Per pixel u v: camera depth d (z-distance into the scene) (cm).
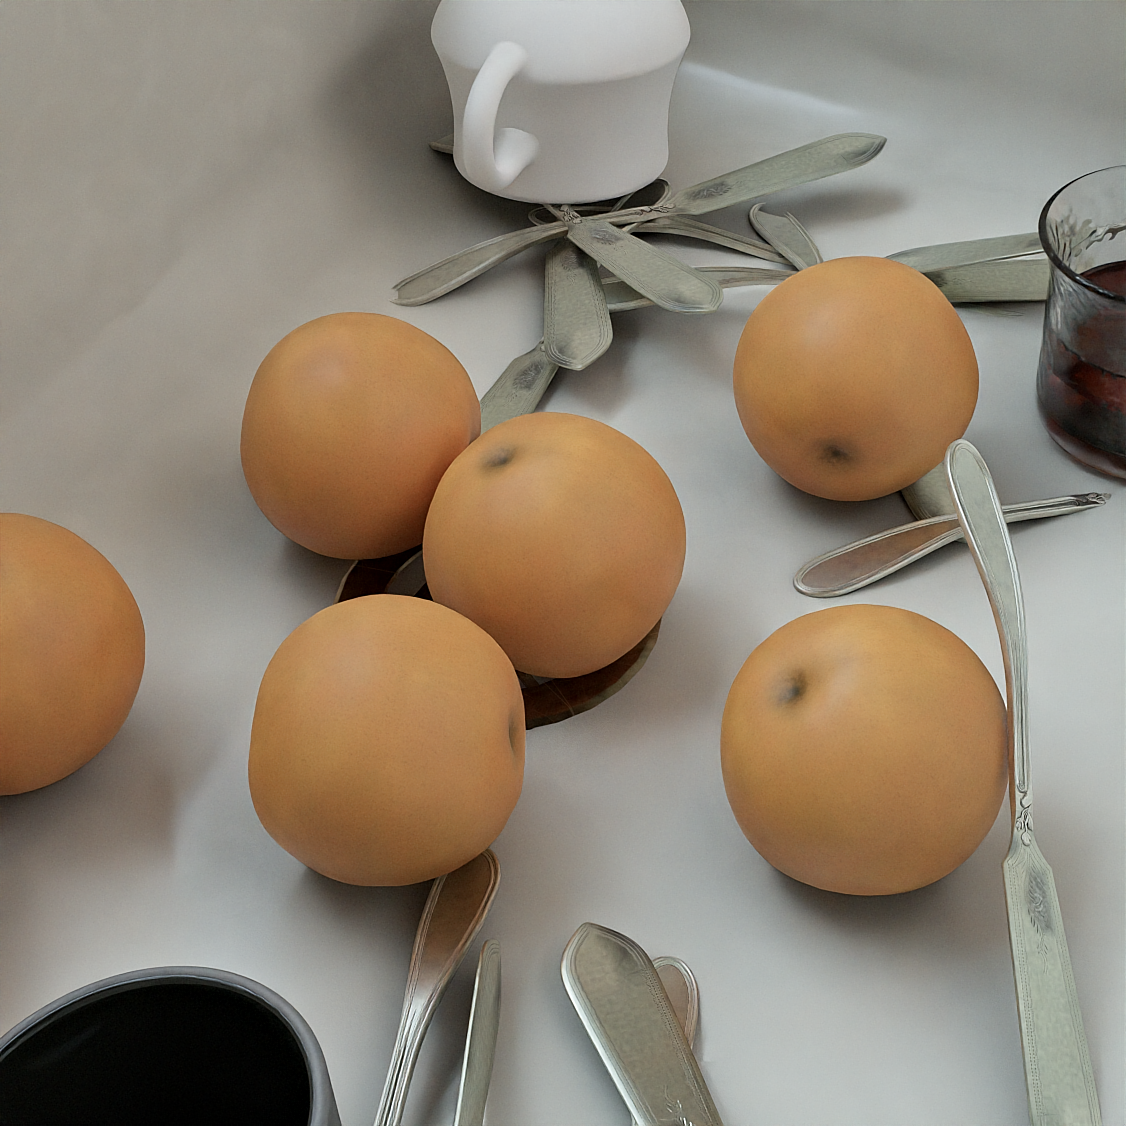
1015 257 67.5
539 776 55.2
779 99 78.6
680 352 68.3
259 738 49.6
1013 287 70.1
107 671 51.9
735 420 65.8
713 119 78.4
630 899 52.1
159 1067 43.8
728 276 68.7
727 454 64.6
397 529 57.9
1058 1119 46.3
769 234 72.3
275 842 53.6
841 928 51.3
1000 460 64.2
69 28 60.9
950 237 72.7
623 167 71.5
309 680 48.7
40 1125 42.9
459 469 55.7
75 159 63.0
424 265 71.8
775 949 50.9
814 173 72.3
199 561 61.2
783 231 72.7
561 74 68.2
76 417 65.0
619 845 53.4
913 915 51.5
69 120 62.2
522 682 59.6
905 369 58.2
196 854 53.3
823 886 50.2
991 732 49.1
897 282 59.2
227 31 67.6
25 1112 42.5
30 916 51.8
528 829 53.8
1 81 59.1
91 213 64.4
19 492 62.8
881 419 58.4
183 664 58.2
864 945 50.9
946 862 49.3
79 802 54.6
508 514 53.6
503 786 49.7
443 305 70.2
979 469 52.8
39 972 50.6
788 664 49.8
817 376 58.4
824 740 48.0
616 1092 48.0
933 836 48.5
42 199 62.2
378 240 72.8
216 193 69.8
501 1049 48.9
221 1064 43.7
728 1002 49.8
